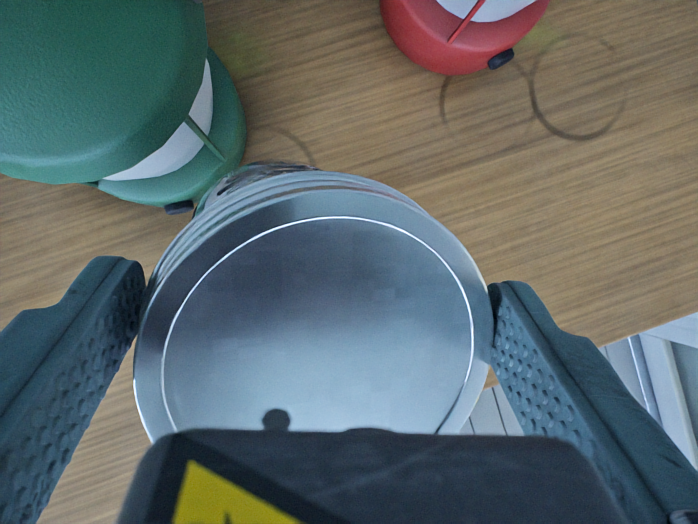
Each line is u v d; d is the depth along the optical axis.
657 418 1.320
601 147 0.366
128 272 0.114
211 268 0.100
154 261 0.335
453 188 0.355
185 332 0.104
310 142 0.341
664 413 1.289
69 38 0.149
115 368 0.108
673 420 1.262
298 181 0.112
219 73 0.280
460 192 0.356
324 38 0.337
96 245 0.330
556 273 0.369
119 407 0.339
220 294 0.104
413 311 0.118
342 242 0.107
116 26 0.154
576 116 0.362
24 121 0.156
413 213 0.108
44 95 0.153
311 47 0.336
